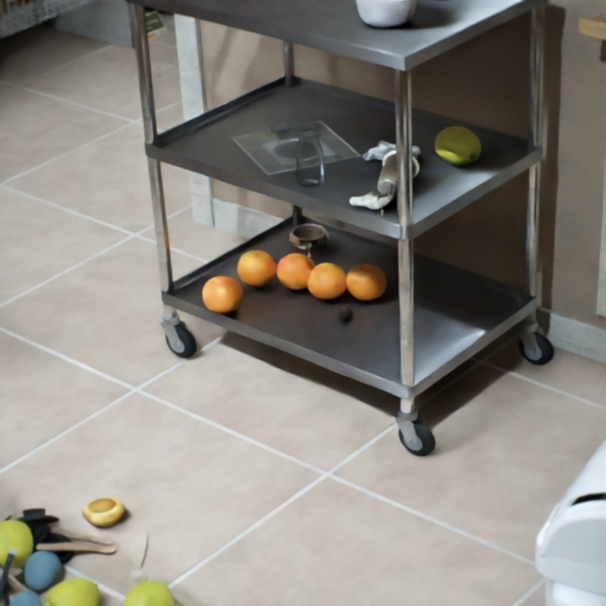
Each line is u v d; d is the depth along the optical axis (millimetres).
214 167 2904
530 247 3041
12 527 2644
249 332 3068
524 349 3177
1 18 4529
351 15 2657
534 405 3065
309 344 3031
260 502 2838
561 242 3115
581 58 2872
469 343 3011
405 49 2514
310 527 2771
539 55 2814
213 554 2719
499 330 3036
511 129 3059
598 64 2855
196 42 3486
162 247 3125
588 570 1876
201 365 3237
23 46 4844
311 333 3065
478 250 3267
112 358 3273
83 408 3118
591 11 2808
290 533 2758
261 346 3291
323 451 2965
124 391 3165
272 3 2724
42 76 4621
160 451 2985
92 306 3459
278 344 3029
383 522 2774
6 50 4822
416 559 2683
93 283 3546
